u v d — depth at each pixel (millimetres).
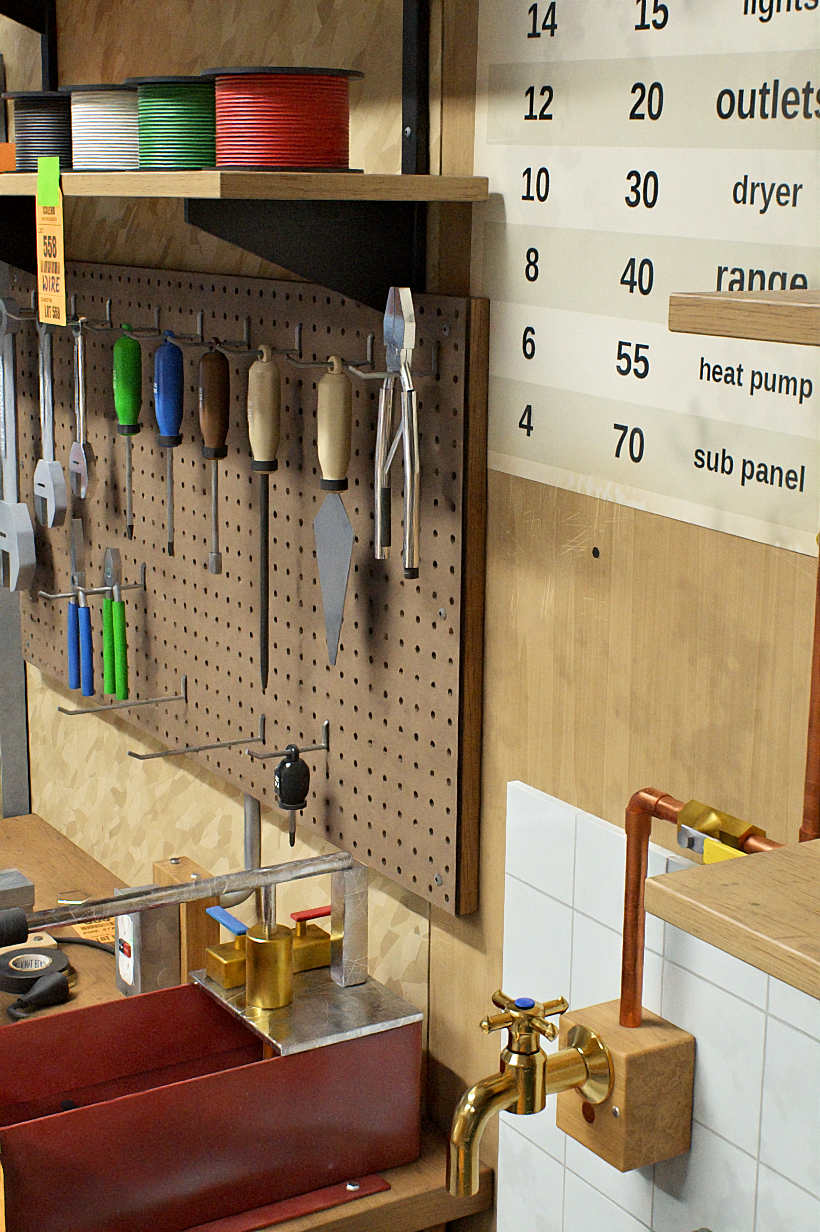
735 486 1230
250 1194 1499
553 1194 1486
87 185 1495
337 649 1590
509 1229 1549
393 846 1620
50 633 2289
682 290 1254
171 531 1856
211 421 1736
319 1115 1521
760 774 1240
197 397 1861
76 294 2103
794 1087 1226
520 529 1448
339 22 1599
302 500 1695
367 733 1638
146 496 1995
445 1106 1641
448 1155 1262
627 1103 1285
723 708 1265
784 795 1222
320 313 1631
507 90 1400
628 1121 1289
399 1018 1543
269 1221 1485
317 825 1738
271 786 1812
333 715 1688
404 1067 1558
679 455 1275
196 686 1937
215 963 1602
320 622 1691
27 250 2172
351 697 1656
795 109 1146
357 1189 1532
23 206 2159
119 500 2060
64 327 2144
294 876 1556
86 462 2017
